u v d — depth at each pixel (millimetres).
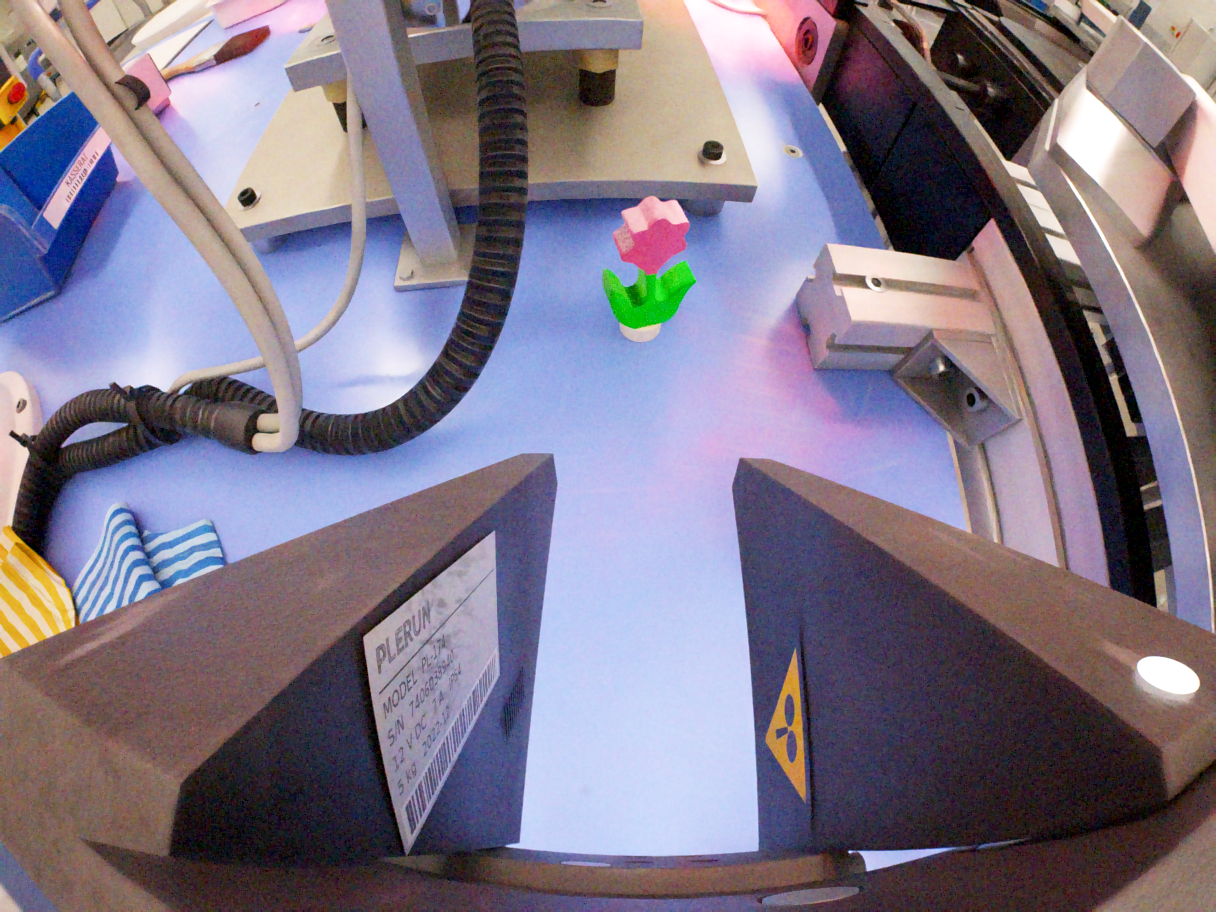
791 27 331
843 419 235
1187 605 75
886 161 278
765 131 305
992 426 209
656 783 182
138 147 81
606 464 224
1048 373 172
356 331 242
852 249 213
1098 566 142
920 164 239
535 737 187
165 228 271
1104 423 143
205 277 254
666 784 182
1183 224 122
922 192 245
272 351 145
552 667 196
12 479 182
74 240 255
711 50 342
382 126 162
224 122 313
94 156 227
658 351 243
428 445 224
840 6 254
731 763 185
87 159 220
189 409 186
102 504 205
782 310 254
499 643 60
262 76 338
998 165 204
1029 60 291
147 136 85
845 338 213
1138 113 80
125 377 231
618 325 247
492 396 232
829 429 233
